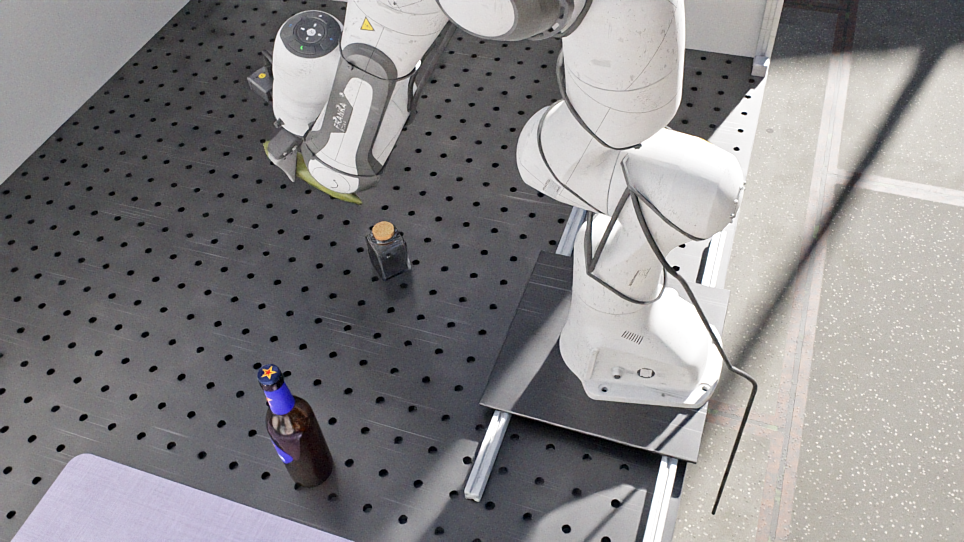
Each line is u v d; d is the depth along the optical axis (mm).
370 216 1419
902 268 2423
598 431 1086
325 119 907
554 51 1701
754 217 2598
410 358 1216
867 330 2288
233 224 1429
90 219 1462
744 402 2165
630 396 1107
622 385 1118
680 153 860
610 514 1037
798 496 1985
